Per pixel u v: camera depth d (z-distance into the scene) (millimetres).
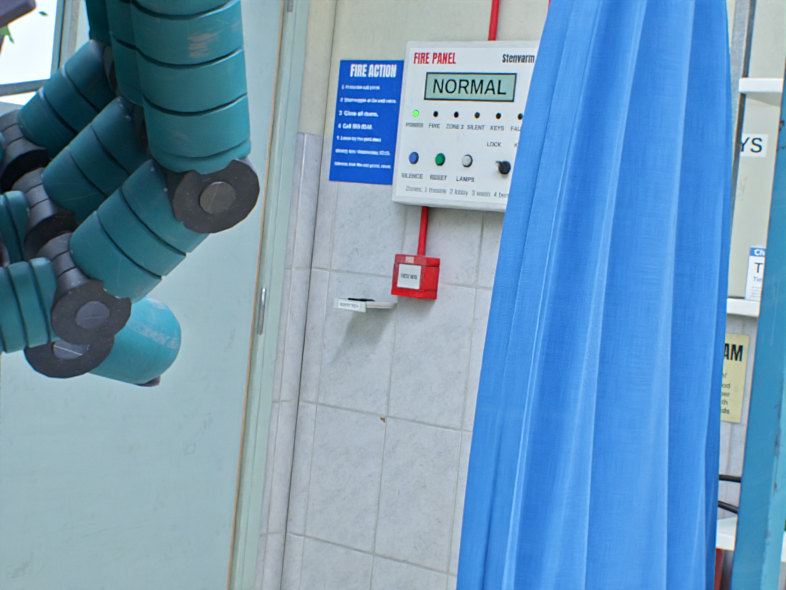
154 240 479
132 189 479
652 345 1162
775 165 1261
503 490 1064
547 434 1094
